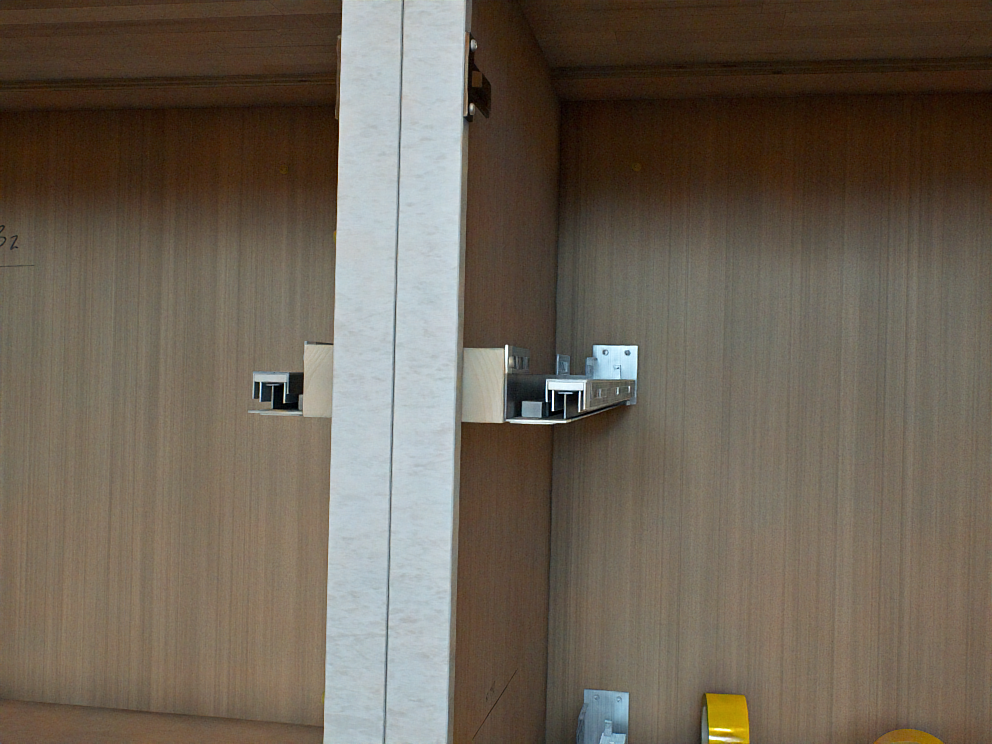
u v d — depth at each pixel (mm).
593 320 1254
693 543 1232
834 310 1207
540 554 1187
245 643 1326
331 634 684
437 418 673
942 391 1187
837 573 1205
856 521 1201
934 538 1187
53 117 1375
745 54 1109
